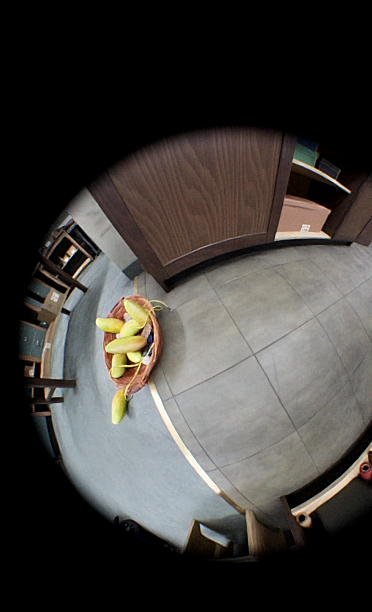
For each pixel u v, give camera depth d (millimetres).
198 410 332
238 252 489
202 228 265
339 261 546
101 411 303
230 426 317
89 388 330
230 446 296
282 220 379
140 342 320
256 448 292
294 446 285
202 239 305
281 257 514
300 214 348
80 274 837
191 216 210
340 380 341
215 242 341
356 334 390
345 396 322
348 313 421
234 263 496
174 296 450
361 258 618
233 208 231
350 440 260
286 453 279
